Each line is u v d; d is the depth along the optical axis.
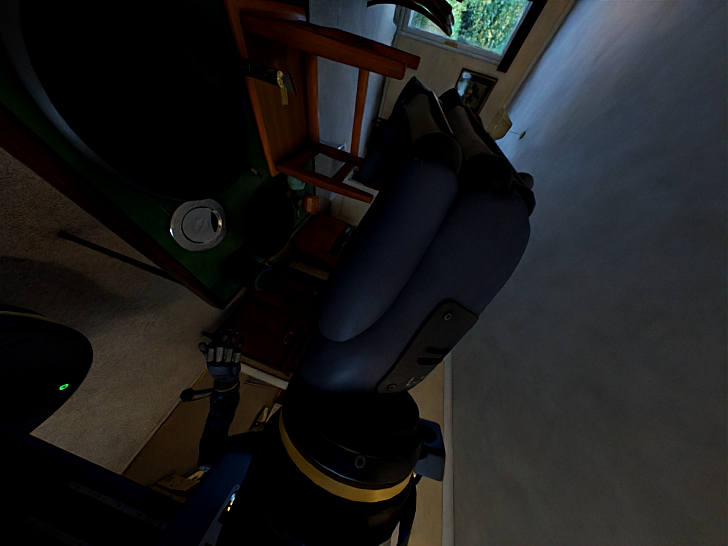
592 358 0.976
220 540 0.053
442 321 0.054
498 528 1.094
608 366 0.909
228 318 1.591
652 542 0.646
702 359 0.683
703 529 0.578
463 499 1.370
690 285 0.769
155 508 0.466
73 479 0.464
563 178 1.589
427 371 0.065
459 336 0.067
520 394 1.260
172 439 1.640
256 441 0.601
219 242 0.528
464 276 0.051
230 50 0.383
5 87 0.198
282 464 0.054
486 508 1.197
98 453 1.076
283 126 0.582
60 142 0.240
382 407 0.066
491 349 1.643
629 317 0.903
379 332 0.053
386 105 3.938
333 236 2.444
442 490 1.507
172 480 1.737
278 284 1.879
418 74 3.459
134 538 0.420
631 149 1.170
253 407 3.442
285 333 1.604
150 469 1.520
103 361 0.931
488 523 1.154
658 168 1.009
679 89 1.050
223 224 0.519
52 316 0.718
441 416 1.825
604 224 1.158
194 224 0.446
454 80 3.378
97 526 0.419
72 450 0.947
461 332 0.065
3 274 0.589
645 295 0.879
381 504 0.051
